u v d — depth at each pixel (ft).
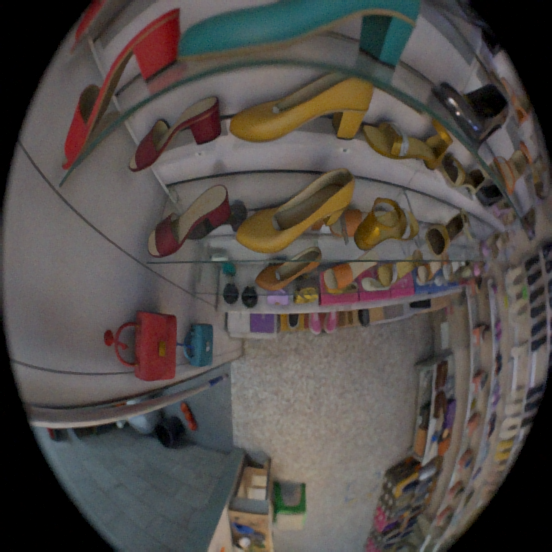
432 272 2.202
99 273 0.675
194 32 0.192
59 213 0.282
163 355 1.092
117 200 0.823
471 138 0.254
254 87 0.806
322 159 1.327
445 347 4.013
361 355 5.142
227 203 1.176
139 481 1.305
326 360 5.138
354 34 0.455
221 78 0.719
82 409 0.272
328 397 4.761
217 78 0.713
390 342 5.219
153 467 2.079
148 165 0.855
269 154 1.295
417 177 1.293
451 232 1.229
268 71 0.719
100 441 1.387
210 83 0.731
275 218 1.264
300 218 1.178
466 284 2.984
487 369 1.761
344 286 2.172
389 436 4.063
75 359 0.350
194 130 0.790
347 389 4.814
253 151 1.260
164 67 0.310
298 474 3.845
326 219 1.239
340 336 5.360
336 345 5.276
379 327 5.404
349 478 3.631
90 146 0.236
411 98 0.245
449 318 4.270
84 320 0.496
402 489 2.226
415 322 5.382
